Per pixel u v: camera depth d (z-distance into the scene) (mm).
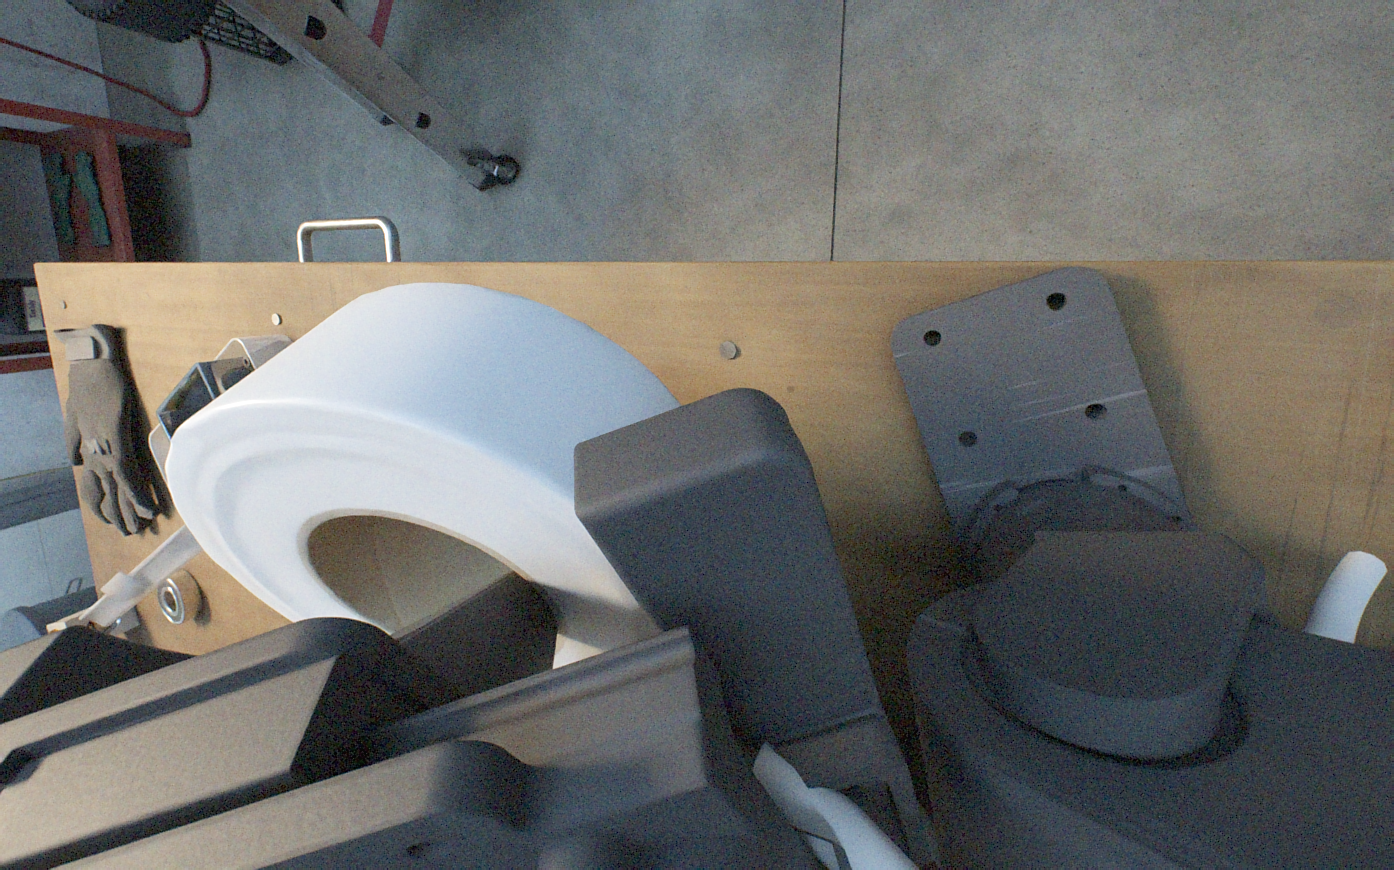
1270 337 164
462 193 1436
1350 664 87
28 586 1956
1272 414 166
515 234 1384
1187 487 178
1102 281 170
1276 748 76
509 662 124
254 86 1721
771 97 1074
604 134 1238
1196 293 169
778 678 62
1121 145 863
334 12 860
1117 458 176
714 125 1129
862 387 216
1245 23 785
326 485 127
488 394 117
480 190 1333
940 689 98
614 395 138
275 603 178
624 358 149
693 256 1193
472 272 291
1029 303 179
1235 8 787
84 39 2027
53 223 1952
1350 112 756
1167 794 73
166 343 435
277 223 1778
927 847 84
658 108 1175
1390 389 155
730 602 52
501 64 1324
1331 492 164
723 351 236
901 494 216
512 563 133
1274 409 166
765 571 51
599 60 1215
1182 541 116
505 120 1344
